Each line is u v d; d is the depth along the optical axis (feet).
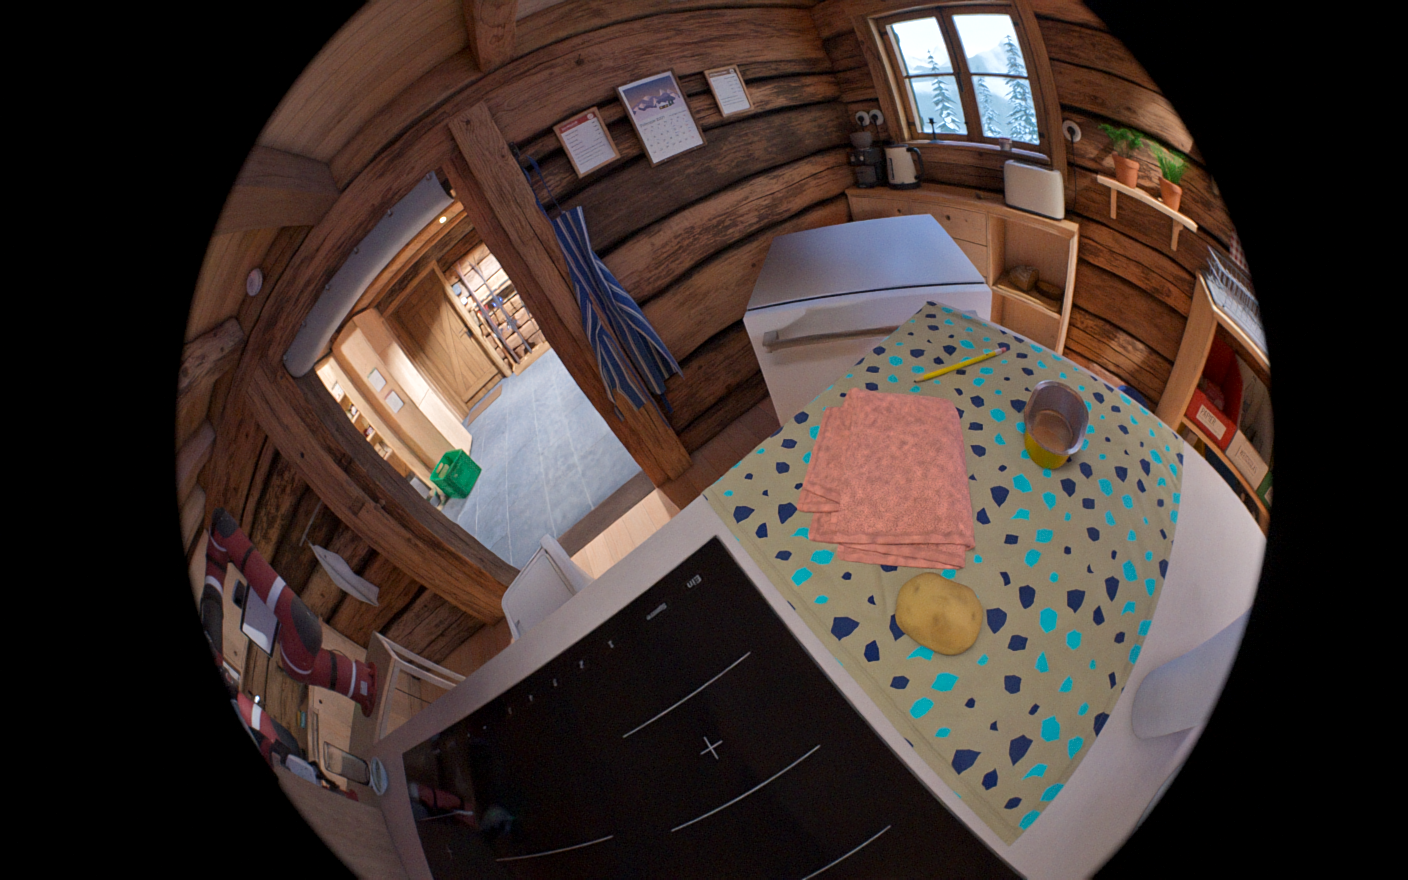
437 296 11.233
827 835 0.521
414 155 1.887
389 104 1.225
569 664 1.146
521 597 3.000
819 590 1.037
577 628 1.252
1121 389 2.684
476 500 8.440
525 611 2.864
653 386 4.910
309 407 2.135
